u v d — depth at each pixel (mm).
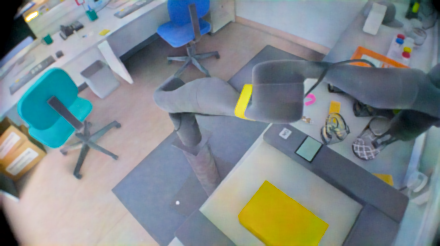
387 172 673
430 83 287
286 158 518
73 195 1657
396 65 936
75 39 1695
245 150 1770
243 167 514
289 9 2299
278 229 358
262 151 535
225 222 446
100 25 1782
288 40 2602
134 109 2149
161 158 1793
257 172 504
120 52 2532
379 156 709
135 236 1449
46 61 1520
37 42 1586
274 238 350
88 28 1781
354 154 723
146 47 2779
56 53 1540
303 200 458
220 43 2676
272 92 331
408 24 1076
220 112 455
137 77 2436
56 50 1634
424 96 292
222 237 403
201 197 1563
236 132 1880
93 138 1842
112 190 1658
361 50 1011
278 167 507
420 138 691
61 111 1261
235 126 1919
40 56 1621
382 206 404
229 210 460
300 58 2381
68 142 1981
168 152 1821
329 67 310
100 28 1747
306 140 507
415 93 294
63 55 1558
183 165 1739
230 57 2496
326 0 1962
